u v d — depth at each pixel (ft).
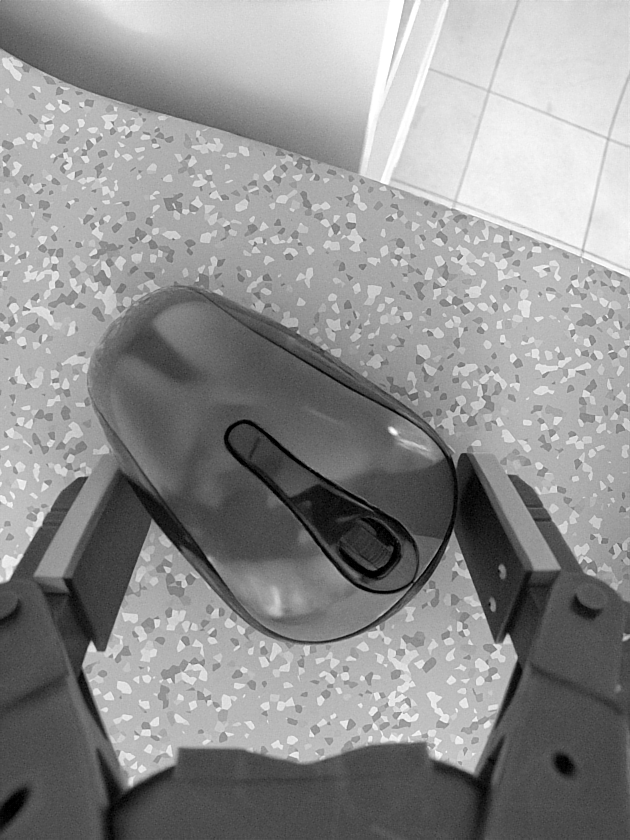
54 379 0.392
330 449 0.283
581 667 0.208
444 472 0.341
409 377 0.411
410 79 1.867
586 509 0.413
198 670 0.384
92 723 0.199
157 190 0.408
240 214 0.411
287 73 0.434
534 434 0.415
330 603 0.319
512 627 0.287
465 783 0.172
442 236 0.421
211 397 0.270
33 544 0.279
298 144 0.543
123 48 0.465
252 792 0.166
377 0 0.336
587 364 0.422
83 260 0.400
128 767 0.375
